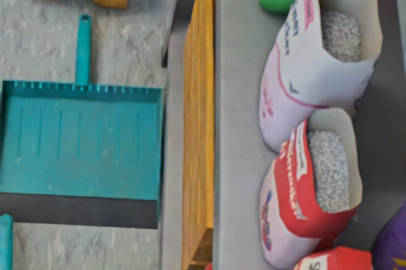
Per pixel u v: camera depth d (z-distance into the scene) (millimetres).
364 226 718
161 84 1375
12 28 1413
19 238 1269
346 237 714
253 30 793
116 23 1419
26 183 1299
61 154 1319
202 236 986
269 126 715
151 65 1389
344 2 671
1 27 1413
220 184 732
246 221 718
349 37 671
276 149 730
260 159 741
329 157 625
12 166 1310
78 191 1295
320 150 627
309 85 636
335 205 609
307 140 631
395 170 739
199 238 1004
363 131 754
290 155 631
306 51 621
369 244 712
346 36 670
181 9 1293
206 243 1020
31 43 1401
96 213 1282
